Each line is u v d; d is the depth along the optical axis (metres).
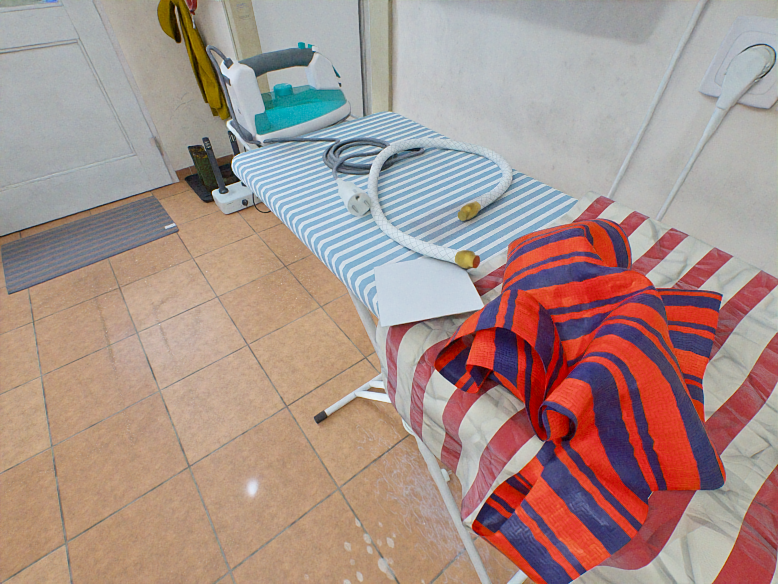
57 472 1.164
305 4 1.775
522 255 0.409
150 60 1.974
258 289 1.709
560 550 0.277
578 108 0.639
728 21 0.457
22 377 1.402
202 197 2.248
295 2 1.745
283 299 1.664
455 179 0.627
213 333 1.536
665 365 0.262
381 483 1.131
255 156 0.693
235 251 1.899
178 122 2.209
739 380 0.359
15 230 2.022
